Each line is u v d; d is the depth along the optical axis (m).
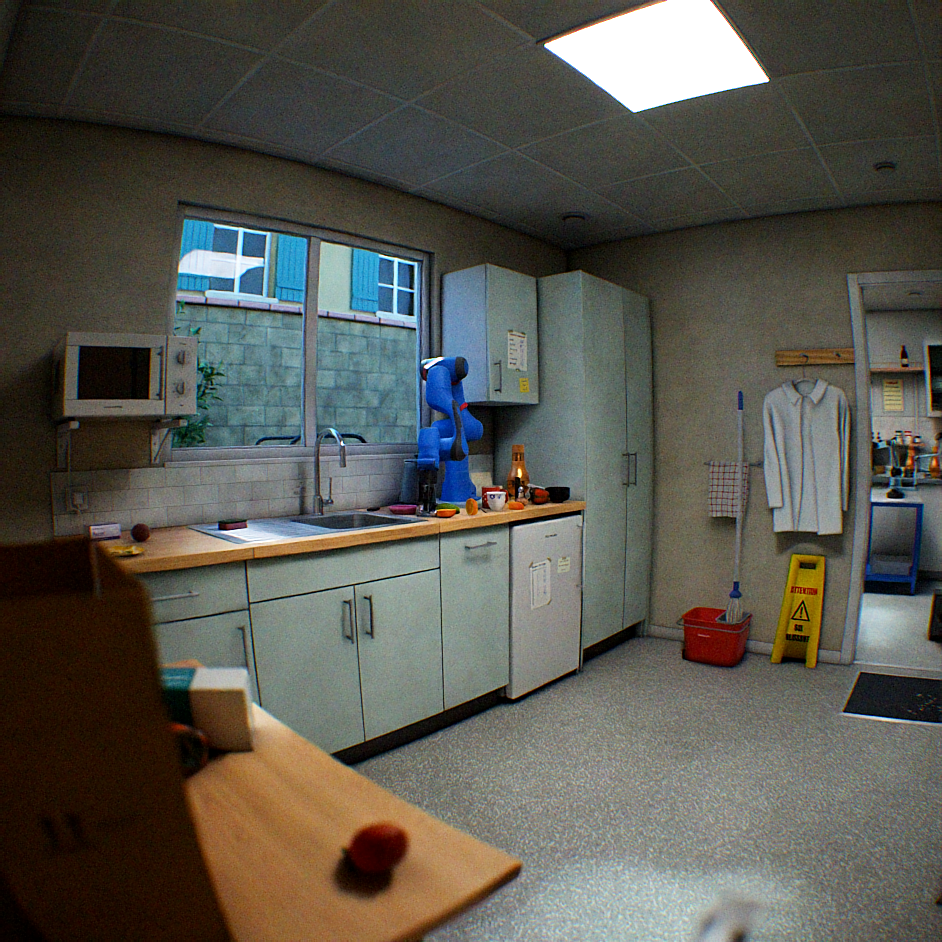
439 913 0.488
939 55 1.114
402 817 0.674
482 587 2.494
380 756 2.166
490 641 2.540
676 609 3.489
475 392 2.949
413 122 2.135
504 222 3.385
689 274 3.327
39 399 1.698
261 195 2.301
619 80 1.753
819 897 1.100
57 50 1.167
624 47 1.539
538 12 1.399
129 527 1.969
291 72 1.670
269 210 2.338
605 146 2.333
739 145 2.165
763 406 2.978
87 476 1.844
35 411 1.689
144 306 1.979
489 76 1.793
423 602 2.259
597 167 2.563
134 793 0.355
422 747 2.255
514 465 3.129
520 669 2.671
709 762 1.992
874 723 2.029
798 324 2.901
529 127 2.190
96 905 0.311
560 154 2.442
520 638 2.662
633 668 3.070
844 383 2.747
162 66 1.461
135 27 1.202
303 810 0.672
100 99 1.547
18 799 0.286
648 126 2.107
